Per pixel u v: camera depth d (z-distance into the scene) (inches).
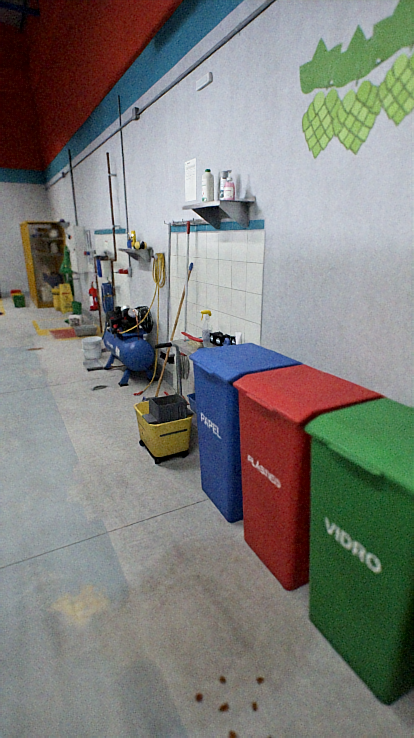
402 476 45.42
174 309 157.79
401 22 61.76
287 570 71.68
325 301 83.87
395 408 60.98
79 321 285.43
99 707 55.89
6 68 375.13
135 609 69.98
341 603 59.31
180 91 127.02
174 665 61.02
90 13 196.22
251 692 57.48
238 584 74.76
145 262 179.86
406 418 57.64
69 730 53.47
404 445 50.25
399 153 64.78
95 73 203.88
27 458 117.63
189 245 137.42
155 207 159.68
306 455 63.24
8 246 416.12
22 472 110.68
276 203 93.35
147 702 56.38
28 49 377.05
